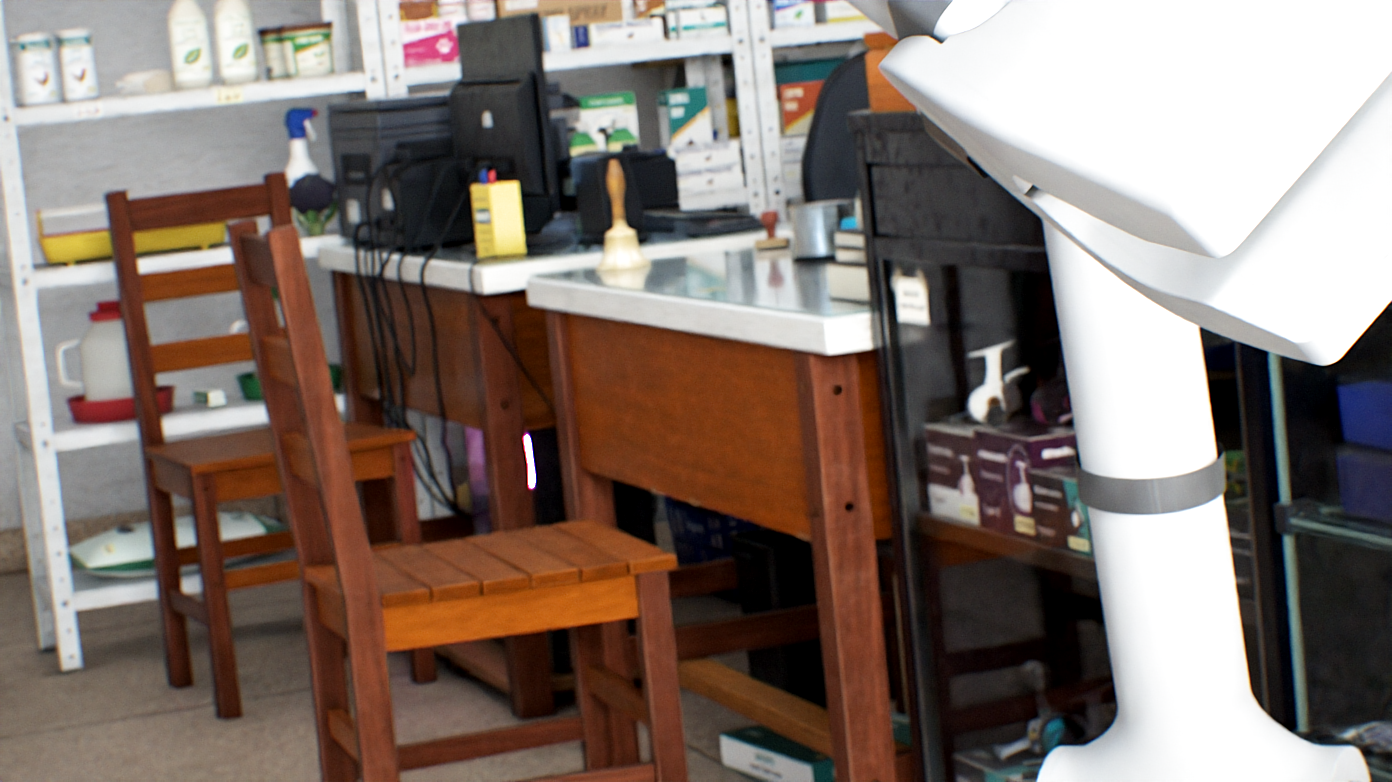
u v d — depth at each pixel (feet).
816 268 15.206
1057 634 12.915
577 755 16.973
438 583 13.608
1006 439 11.928
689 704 17.967
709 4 22.951
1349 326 2.191
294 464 14.233
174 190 25.667
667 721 13.799
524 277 17.550
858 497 12.977
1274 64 2.072
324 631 14.470
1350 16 2.063
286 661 20.468
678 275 15.621
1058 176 2.160
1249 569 10.284
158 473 19.596
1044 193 2.354
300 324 13.323
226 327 25.878
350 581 13.462
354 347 20.749
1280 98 2.066
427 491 21.513
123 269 19.712
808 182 20.673
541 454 18.120
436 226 19.451
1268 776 3.631
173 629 19.859
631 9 22.269
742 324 13.512
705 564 18.305
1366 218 2.193
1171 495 3.554
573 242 17.772
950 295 12.663
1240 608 10.267
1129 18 2.142
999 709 12.856
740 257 16.389
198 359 19.919
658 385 14.841
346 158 20.673
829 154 20.637
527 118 17.886
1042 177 2.189
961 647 12.783
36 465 20.683
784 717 14.938
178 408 21.469
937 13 2.274
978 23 2.265
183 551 19.896
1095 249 2.338
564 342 16.065
